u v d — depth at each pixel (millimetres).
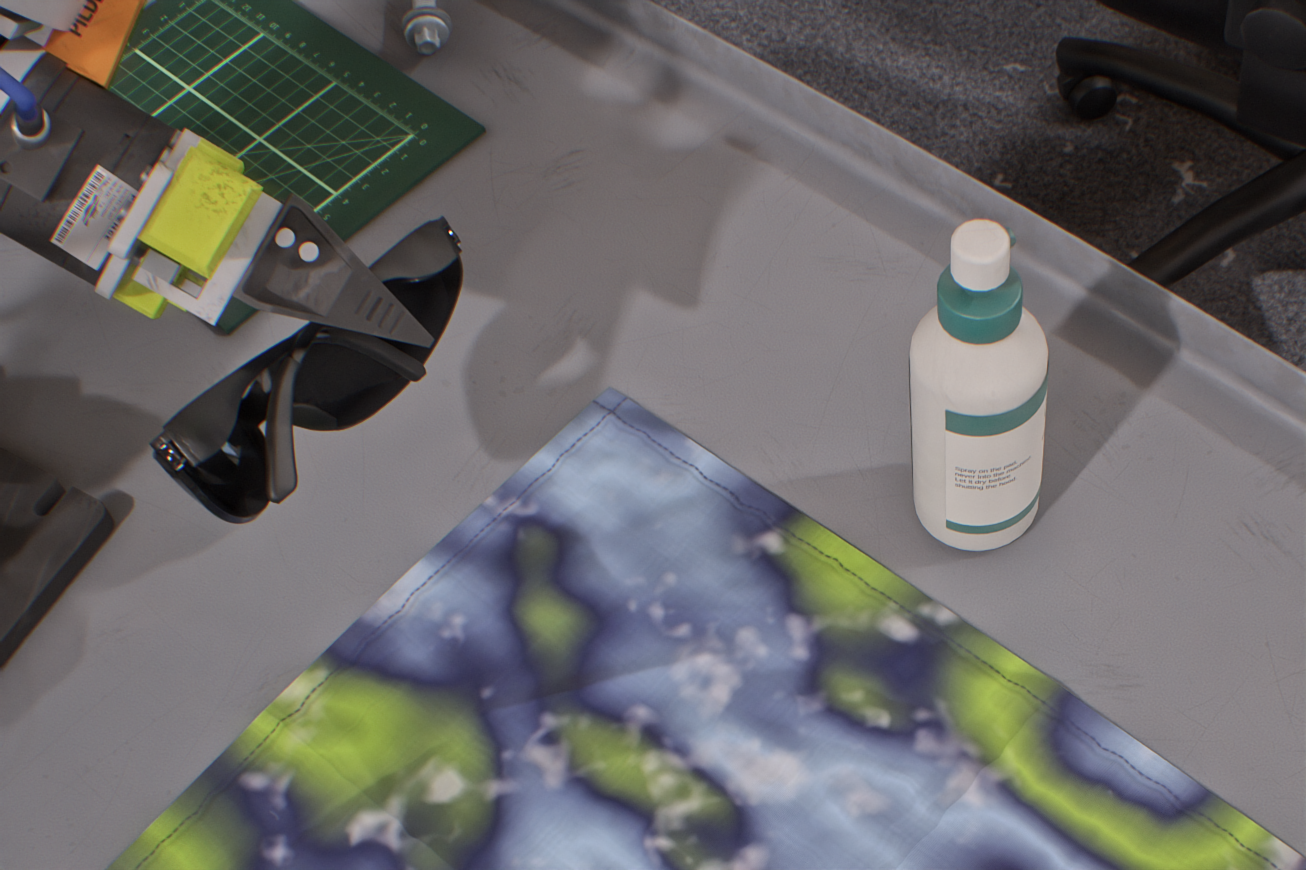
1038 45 1989
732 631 651
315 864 621
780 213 729
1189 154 1916
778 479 677
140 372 712
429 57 776
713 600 657
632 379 698
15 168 530
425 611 660
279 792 633
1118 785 622
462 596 661
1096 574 656
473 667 650
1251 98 1384
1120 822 617
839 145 737
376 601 662
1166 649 643
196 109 766
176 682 653
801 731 634
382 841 624
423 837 623
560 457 684
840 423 686
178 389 707
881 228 724
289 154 752
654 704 641
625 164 744
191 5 795
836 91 1969
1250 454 675
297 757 638
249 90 769
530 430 691
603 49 772
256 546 675
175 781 637
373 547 673
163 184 504
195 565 673
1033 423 606
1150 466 674
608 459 683
